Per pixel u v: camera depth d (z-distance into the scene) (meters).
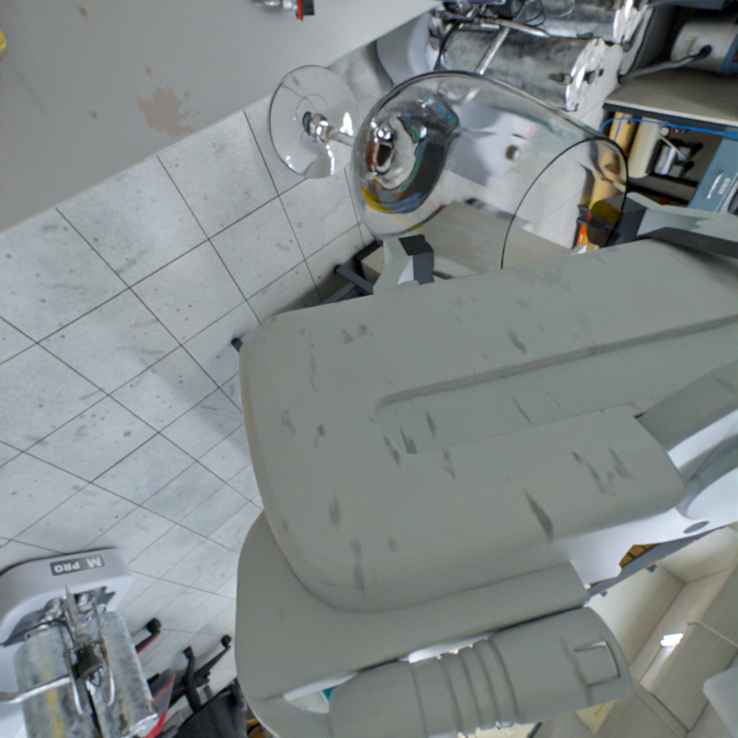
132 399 1.571
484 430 0.079
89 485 1.656
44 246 1.143
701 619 4.271
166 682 2.112
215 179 1.336
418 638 0.065
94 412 1.499
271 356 0.096
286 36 0.436
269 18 0.418
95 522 1.778
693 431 0.068
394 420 0.083
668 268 0.107
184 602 2.584
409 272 0.141
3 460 1.387
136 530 1.965
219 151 1.300
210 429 1.923
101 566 1.787
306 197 1.593
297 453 0.076
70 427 1.471
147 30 0.364
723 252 0.104
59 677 1.368
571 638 0.062
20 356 1.250
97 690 1.411
